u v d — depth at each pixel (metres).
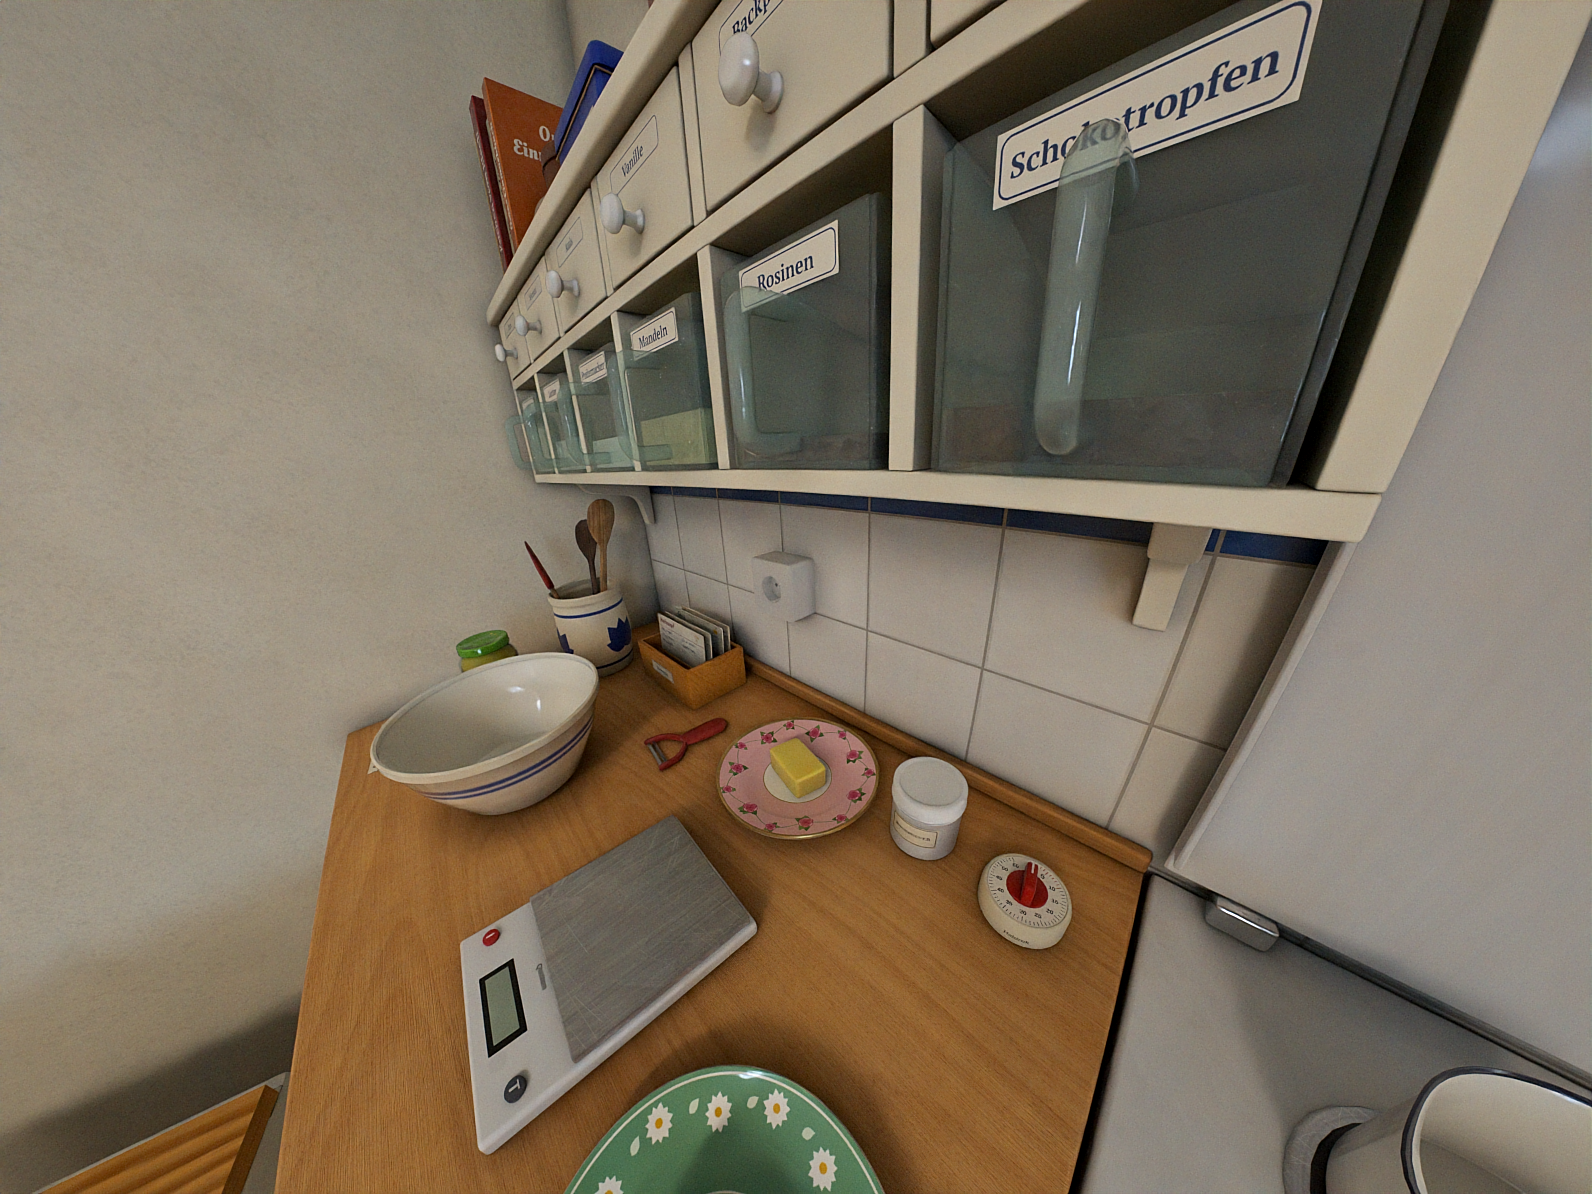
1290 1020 0.235
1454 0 0.077
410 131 0.485
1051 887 0.314
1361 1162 0.154
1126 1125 0.204
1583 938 0.167
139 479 0.409
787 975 0.295
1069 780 0.382
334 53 0.418
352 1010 0.271
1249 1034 0.232
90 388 0.369
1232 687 0.269
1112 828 0.363
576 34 0.553
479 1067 0.231
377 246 0.498
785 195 0.191
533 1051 0.240
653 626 0.940
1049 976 0.278
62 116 0.313
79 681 0.408
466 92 0.509
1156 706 0.309
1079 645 0.340
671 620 0.686
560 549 0.788
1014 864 0.336
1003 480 0.163
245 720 0.521
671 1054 0.252
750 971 0.299
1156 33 0.106
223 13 0.357
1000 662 0.400
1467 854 0.192
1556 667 0.157
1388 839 0.214
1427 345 0.080
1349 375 0.095
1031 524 0.338
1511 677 0.167
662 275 0.276
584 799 0.471
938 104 0.136
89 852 0.436
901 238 0.158
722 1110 0.216
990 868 0.335
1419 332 0.080
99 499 0.392
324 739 0.592
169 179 0.368
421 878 0.375
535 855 0.400
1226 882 0.287
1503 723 0.172
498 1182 0.197
